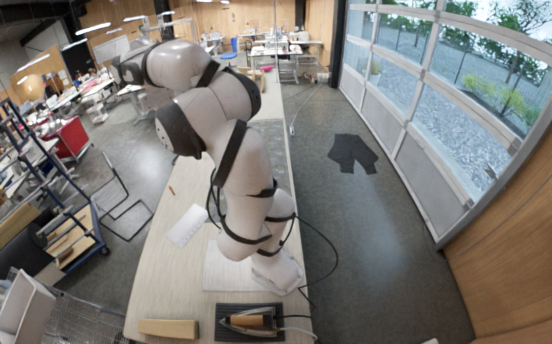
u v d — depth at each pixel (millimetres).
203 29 7338
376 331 1134
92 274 1326
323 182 2248
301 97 3914
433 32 1313
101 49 6730
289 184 1089
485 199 1025
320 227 1835
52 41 5325
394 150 2358
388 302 1287
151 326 516
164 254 779
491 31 752
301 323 599
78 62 6099
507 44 669
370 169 2382
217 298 661
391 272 1469
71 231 1433
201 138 306
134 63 335
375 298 1325
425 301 1238
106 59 7174
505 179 854
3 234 835
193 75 309
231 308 627
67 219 1561
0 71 3455
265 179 370
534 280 572
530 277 608
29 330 302
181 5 6372
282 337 558
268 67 2502
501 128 875
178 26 7018
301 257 794
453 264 1373
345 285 1428
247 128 340
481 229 1108
